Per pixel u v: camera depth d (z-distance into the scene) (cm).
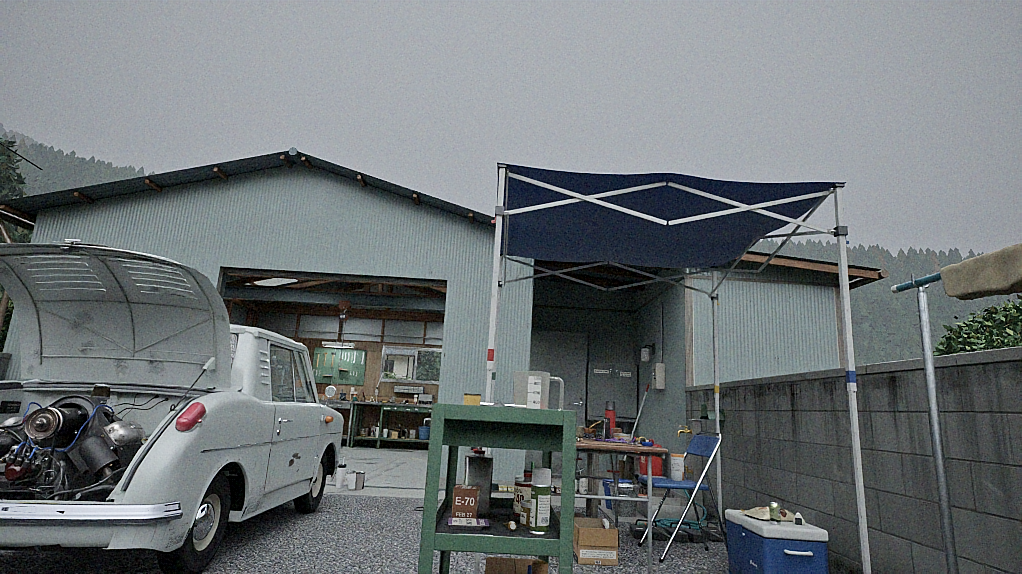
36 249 275.4
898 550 278.3
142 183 670.5
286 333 1248.7
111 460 260.1
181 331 312.3
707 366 606.4
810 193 321.6
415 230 682.0
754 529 305.7
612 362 834.9
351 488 576.6
